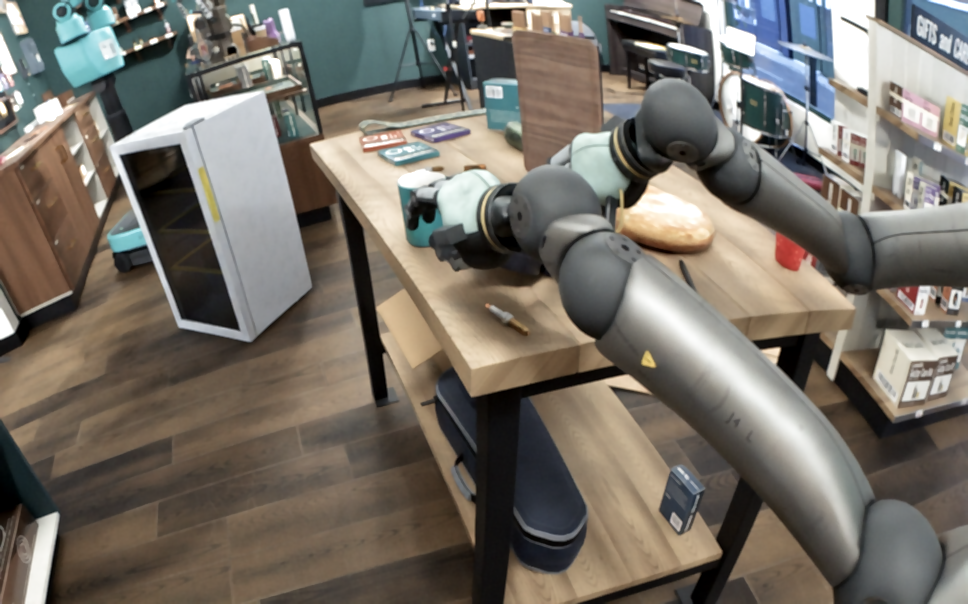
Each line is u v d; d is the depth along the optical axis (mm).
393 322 1519
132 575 1765
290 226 2186
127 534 1877
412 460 1684
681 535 1045
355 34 4178
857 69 1174
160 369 2422
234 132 1792
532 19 1812
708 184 357
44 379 2753
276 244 2174
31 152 2686
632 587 1049
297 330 2280
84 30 2138
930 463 996
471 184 438
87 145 3872
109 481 2071
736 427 269
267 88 2578
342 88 4601
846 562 223
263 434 1953
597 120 683
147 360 2508
